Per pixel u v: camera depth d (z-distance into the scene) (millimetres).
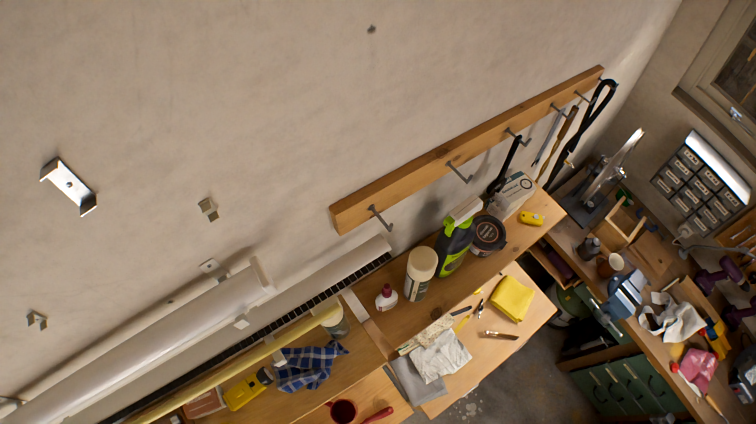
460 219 569
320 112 343
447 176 660
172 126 246
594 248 1202
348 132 394
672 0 721
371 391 1018
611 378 1355
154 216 298
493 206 859
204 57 222
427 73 395
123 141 224
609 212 1216
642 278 1097
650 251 1228
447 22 344
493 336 1100
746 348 893
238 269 461
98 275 294
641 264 1235
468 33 378
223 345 486
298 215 457
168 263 359
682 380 954
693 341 1032
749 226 896
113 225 270
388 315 752
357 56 314
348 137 401
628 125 1296
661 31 871
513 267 1246
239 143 307
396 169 522
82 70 164
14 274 211
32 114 154
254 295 406
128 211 272
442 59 390
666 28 886
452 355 1070
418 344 1076
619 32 651
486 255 816
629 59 854
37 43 129
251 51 244
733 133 908
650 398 1138
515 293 1170
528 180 845
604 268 1177
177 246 350
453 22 349
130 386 436
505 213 844
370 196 496
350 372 693
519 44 458
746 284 924
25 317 247
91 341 352
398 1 287
